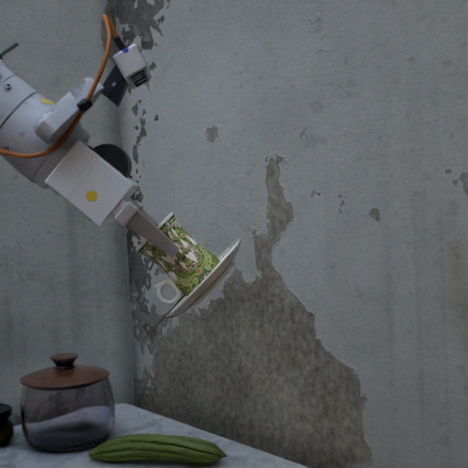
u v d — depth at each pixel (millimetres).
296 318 1216
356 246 1114
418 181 1025
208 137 1352
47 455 1251
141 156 1513
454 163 982
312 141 1165
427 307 1028
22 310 1455
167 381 1497
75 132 846
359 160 1099
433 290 1019
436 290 1015
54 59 1482
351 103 1103
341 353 1149
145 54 1480
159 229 851
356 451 1139
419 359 1043
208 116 1349
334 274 1149
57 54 1485
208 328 1388
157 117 1464
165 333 1491
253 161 1268
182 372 1457
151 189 1495
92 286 1533
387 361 1085
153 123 1475
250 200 1280
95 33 1528
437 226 1007
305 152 1178
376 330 1096
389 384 1085
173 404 1486
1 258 1431
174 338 1469
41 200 1472
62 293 1499
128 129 1542
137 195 1533
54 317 1490
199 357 1414
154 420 1410
